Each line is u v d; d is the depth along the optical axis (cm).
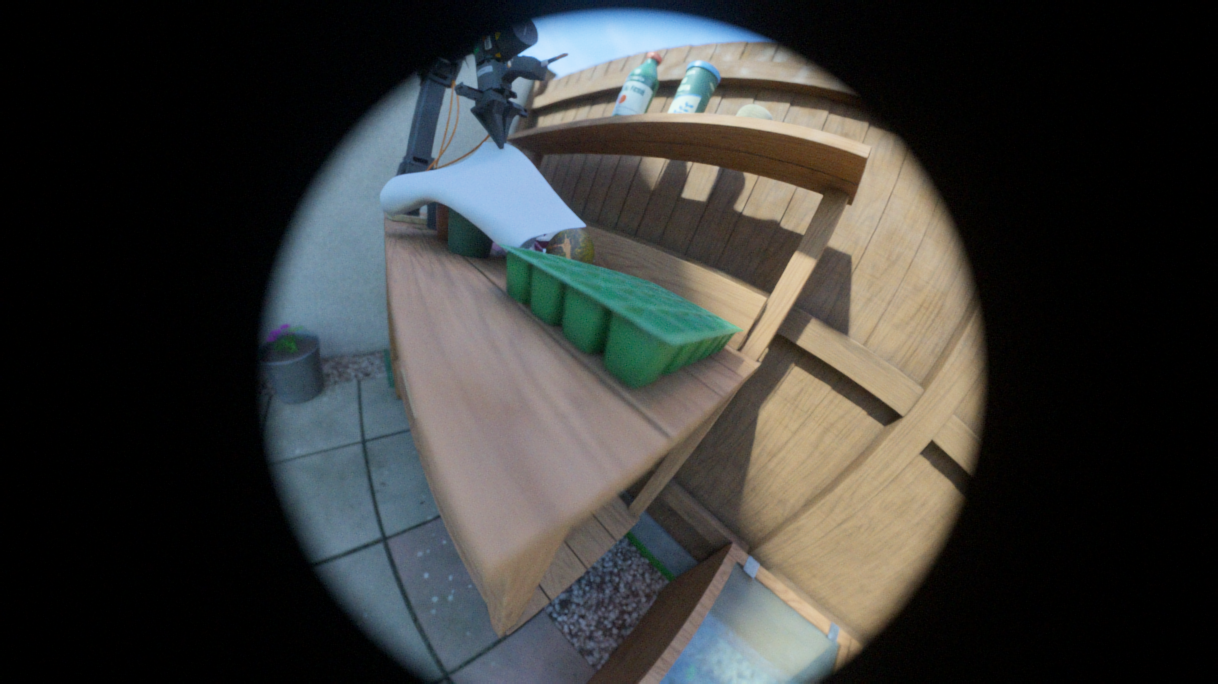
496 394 11.5
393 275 18.0
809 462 50.5
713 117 31.0
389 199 25.2
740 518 63.6
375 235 85.6
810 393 49.0
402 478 72.3
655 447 12.8
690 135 38.0
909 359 34.8
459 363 12.2
